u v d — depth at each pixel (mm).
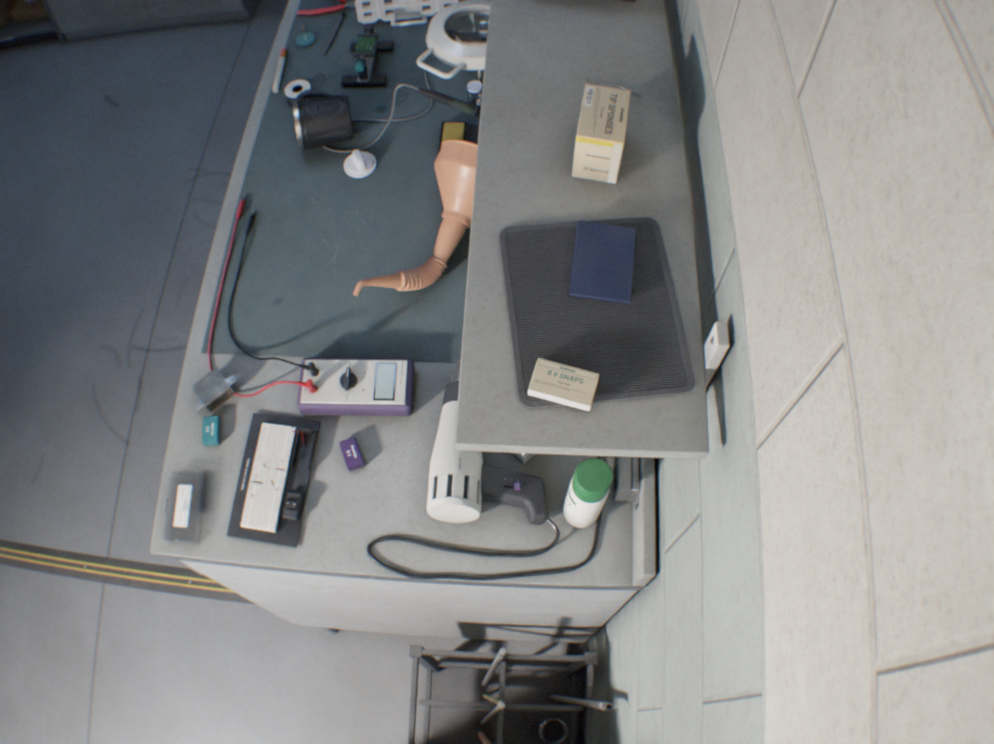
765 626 586
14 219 2494
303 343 1275
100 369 2245
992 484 291
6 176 2583
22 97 2766
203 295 1315
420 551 1140
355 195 1398
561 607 1323
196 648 1913
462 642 1941
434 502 1096
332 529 1151
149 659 1893
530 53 957
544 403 757
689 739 785
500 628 1633
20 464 2110
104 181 2551
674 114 917
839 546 458
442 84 1514
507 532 1153
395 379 1209
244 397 1237
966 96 309
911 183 374
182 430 1212
